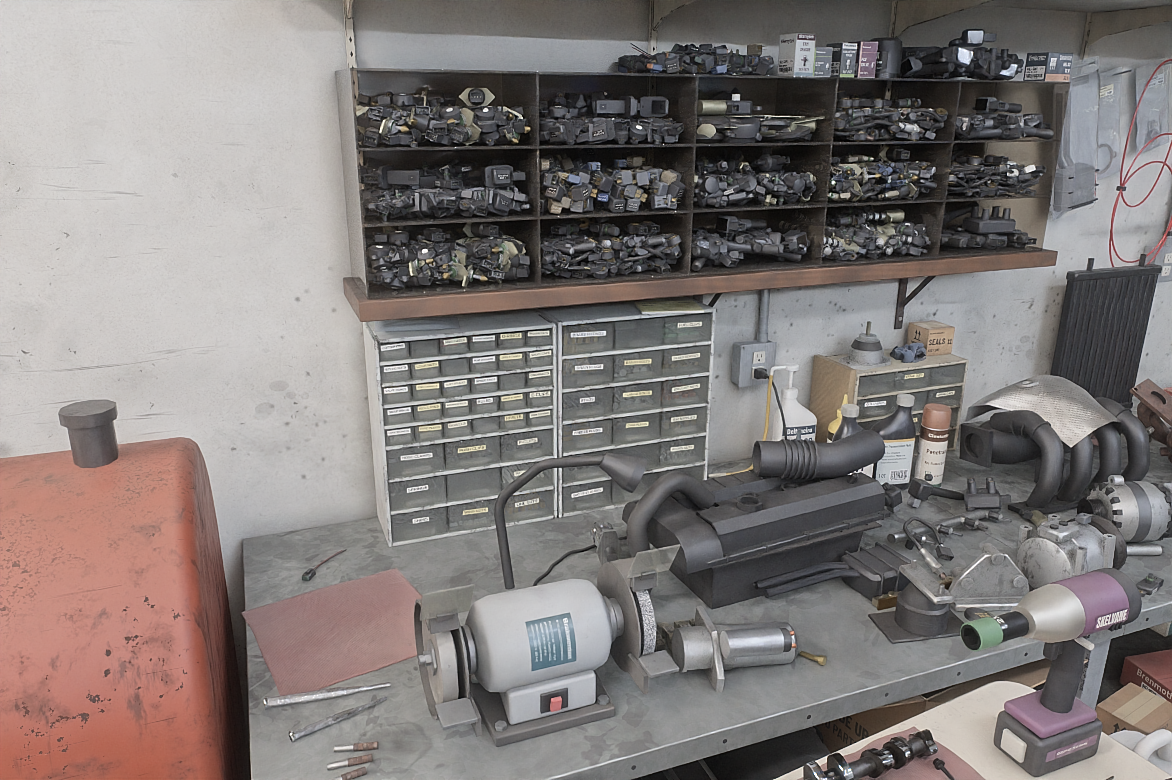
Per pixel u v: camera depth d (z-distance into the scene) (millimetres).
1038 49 2293
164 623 1209
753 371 2199
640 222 2017
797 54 1817
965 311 2468
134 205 1627
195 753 1220
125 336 1686
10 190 1548
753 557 1587
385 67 1717
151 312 1691
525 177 1799
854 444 1769
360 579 1719
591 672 1329
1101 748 1188
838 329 2320
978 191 2080
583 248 1752
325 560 1784
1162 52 2456
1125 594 1101
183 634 1214
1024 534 1712
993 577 1636
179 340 1725
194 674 1213
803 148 2119
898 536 1790
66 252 1608
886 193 1982
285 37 1637
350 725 1322
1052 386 2080
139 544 1246
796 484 1765
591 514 1999
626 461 1263
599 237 1816
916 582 1554
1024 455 2126
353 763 1239
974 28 2200
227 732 1431
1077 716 1138
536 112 1784
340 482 1934
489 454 1908
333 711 1352
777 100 2055
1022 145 2368
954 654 1504
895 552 1720
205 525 1477
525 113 1845
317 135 1708
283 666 1455
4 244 1569
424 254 1642
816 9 2023
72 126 1554
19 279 1593
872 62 1895
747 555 1586
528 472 1302
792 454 1727
